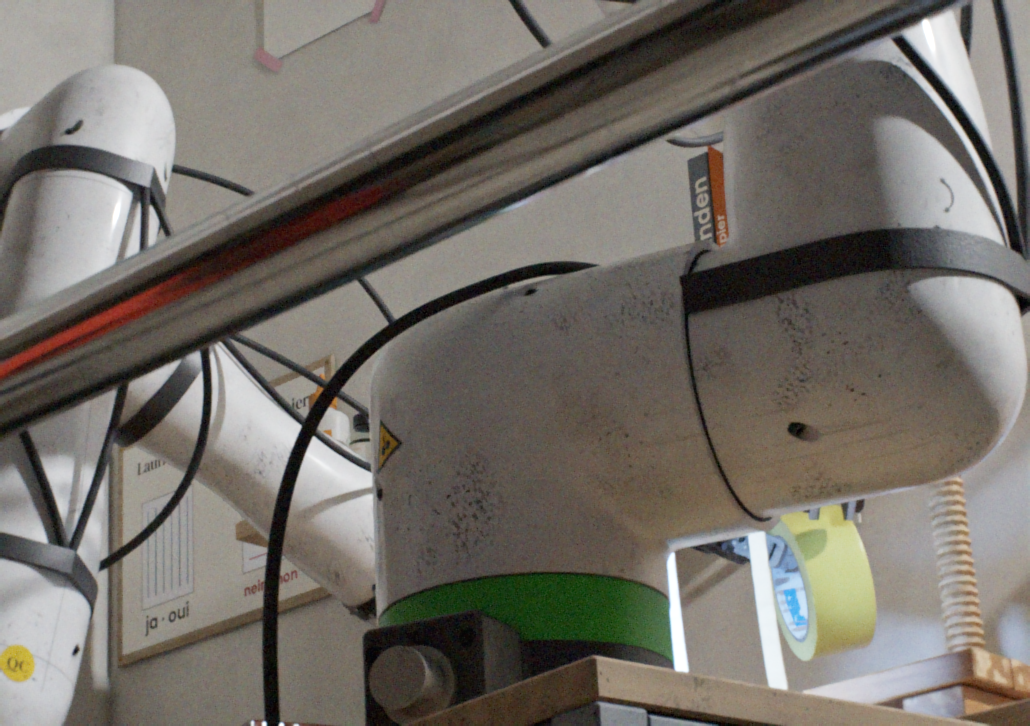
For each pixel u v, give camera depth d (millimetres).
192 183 3069
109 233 1629
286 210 233
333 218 229
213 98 3085
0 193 1700
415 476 1093
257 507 1909
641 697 838
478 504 1072
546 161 216
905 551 2198
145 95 1687
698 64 204
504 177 218
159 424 1860
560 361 1076
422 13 2847
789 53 200
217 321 243
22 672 1464
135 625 2912
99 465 1534
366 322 2777
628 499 1075
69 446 1549
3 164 1713
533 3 2721
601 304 1083
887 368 1025
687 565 2366
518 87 215
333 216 229
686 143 1539
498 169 218
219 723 2775
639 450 1061
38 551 1496
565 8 2683
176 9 3189
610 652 1054
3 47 3113
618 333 1069
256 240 235
